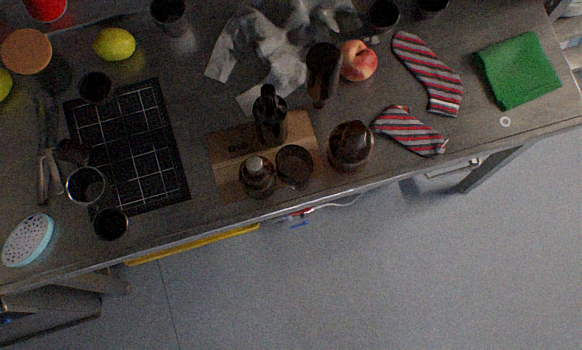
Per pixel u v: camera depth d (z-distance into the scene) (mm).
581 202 2318
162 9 1503
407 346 2209
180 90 1503
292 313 2236
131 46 1479
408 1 1550
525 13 1540
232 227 1438
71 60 1522
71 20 1545
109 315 2240
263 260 2278
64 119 1489
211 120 1486
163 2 1486
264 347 2211
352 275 2264
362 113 1487
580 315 2229
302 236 2297
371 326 2224
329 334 2219
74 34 1537
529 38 1501
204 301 2248
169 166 1459
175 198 1442
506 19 1537
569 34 1861
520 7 1544
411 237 2293
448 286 2253
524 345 2208
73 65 1519
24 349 2217
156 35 1535
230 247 2290
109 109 1491
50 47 1377
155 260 2282
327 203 2323
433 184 2336
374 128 1457
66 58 1523
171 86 1506
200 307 2243
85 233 1428
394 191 2332
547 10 1632
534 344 2208
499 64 1493
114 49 1461
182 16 1445
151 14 1447
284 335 2220
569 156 2356
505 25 1534
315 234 2298
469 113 1485
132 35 1536
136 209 1437
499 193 2327
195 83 1507
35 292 1603
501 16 1539
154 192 1445
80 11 1550
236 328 2226
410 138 1461
